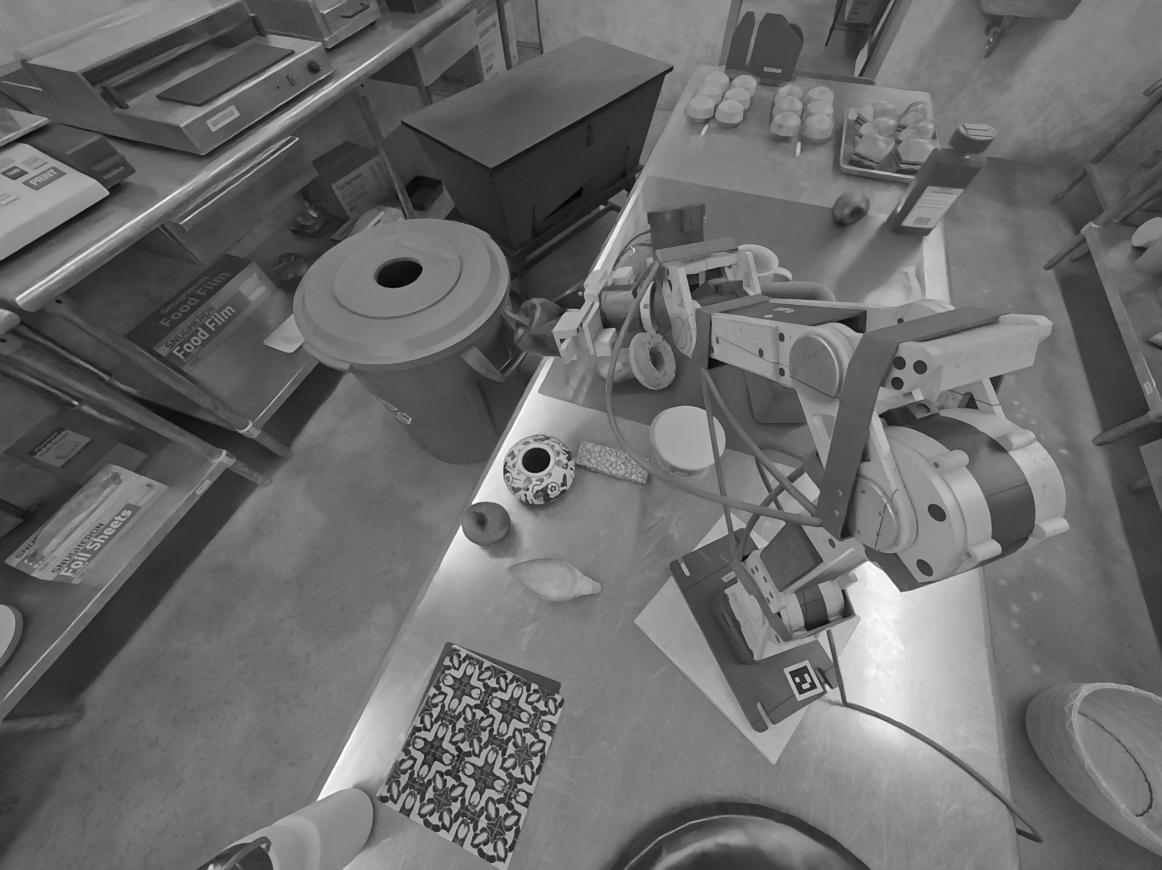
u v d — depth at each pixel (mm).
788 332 261
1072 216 2395
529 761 472
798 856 432
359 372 1068
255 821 1120
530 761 472
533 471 649
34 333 1355
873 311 263
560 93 1559
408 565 1450
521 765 470
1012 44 2306
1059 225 2356
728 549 573
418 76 1735
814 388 237
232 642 1336
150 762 1186
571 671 519
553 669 520
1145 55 2195
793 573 323
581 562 585
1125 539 1471
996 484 191
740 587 424
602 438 686
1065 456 1635
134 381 1557
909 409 220
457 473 1625
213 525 1531
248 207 1257
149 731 1222
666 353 719
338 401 1804
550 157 1500
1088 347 1909
